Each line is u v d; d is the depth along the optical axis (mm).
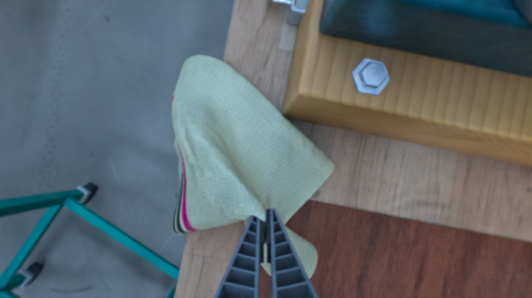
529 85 217
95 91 1200
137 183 1195
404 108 214
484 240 314
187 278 306
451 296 312
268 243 180
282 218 288
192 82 297
